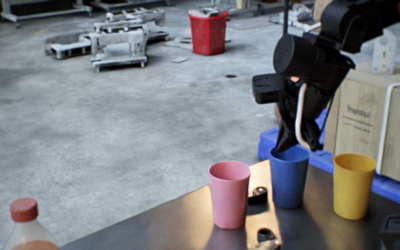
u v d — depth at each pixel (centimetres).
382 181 220.5
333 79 76.8
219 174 89.9
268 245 79.9
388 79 214.5
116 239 85.3
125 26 484.0
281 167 90.2
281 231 86.8
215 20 468.7
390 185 217.8
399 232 54.4
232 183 83.2
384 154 213.5
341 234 85.7
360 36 74.0
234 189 83.8
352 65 77.5
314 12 567.6
